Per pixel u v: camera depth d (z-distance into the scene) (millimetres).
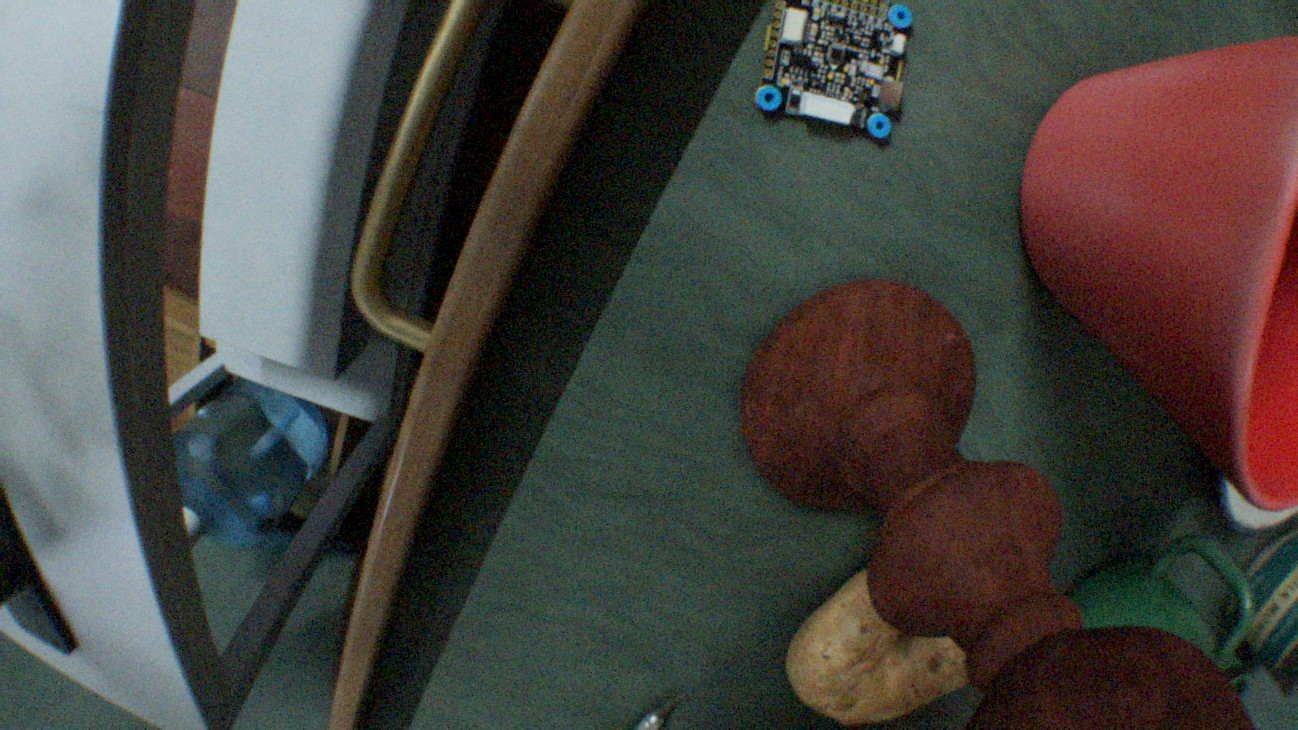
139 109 150
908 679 202
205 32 692
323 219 544
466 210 856
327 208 539
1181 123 73
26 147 133
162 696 285
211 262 556
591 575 200
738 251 150
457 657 222
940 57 126
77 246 152
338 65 476
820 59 127
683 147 138
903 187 142
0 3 104
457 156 647
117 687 290
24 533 221
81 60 123
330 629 865
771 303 157
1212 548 161
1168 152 76
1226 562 152
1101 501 194
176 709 292
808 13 122
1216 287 64
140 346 196
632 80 131
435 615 210
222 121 488
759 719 246
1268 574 214
